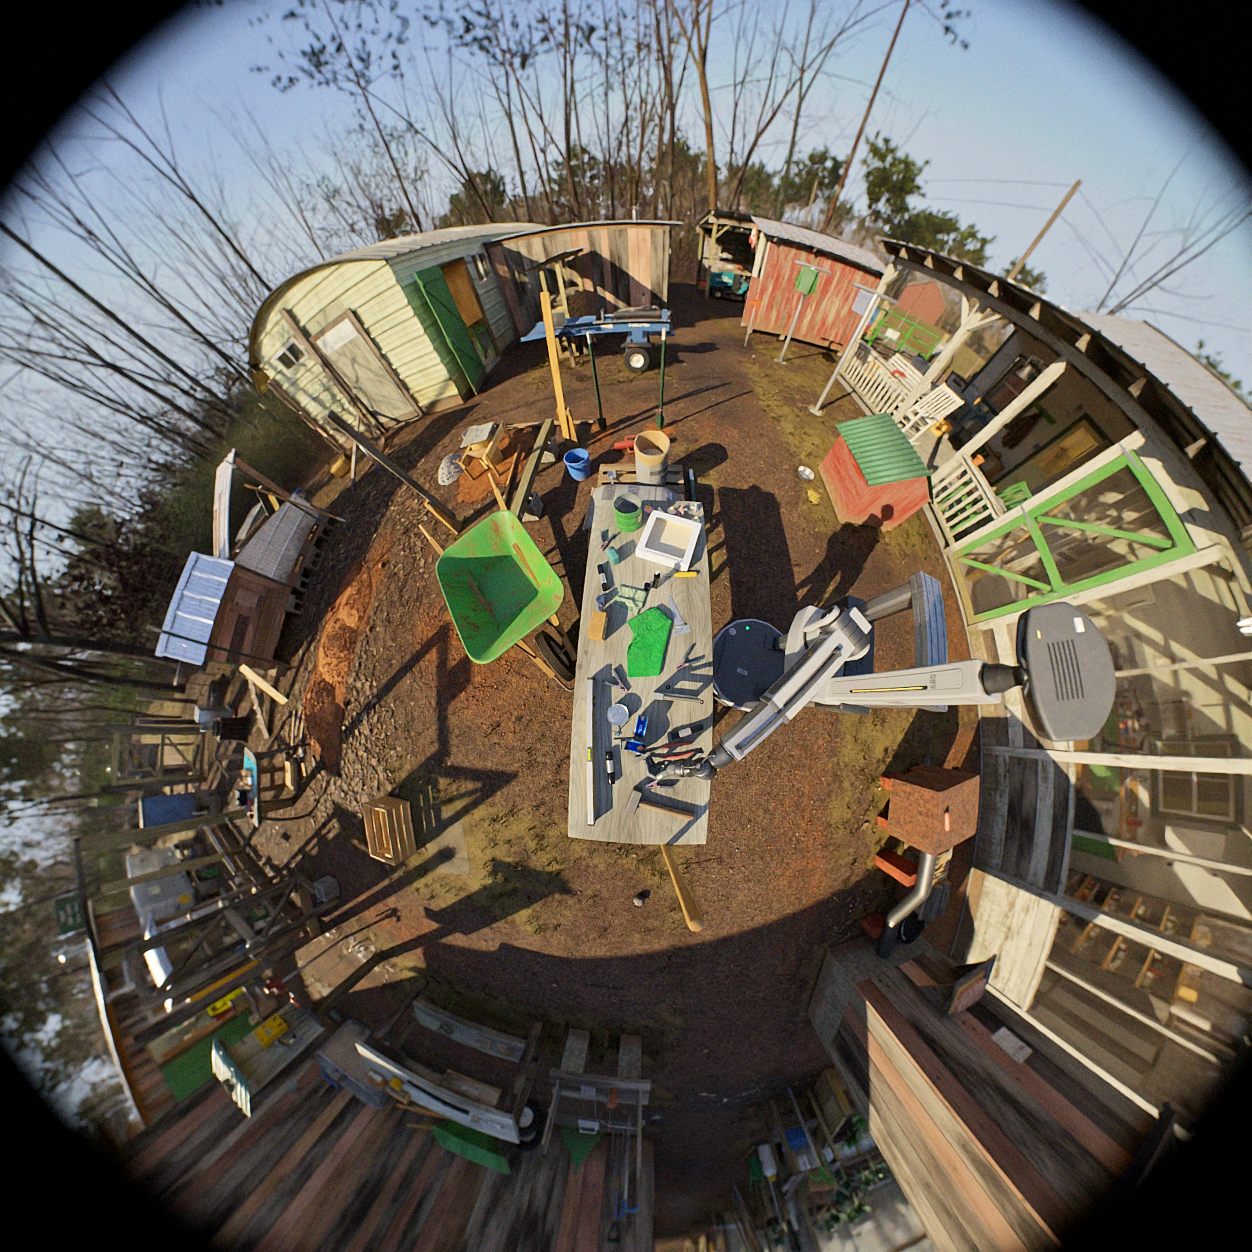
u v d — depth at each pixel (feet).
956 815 2.612
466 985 2.997
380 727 5.466
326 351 4.725
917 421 7.503
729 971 3.285
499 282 8.324
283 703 5.626
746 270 15.173
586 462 6.928
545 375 10.189
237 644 4.100
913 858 3.516
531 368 10.683
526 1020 2.596
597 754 3.047
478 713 5.606
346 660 6.009
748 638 5.066
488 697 5.714
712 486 7.261
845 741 5.003
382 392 7.904
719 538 6.707
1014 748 3.151
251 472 3.855
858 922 3.309
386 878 4.053
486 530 4.896
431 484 8.079
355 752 5.192
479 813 4.867
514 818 4.851
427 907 3.879
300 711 5.533
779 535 6.700
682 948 3.655
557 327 8.082
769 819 4.628
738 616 6.072
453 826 4.720
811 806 4.630
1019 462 5.283
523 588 5.177
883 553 6.452
